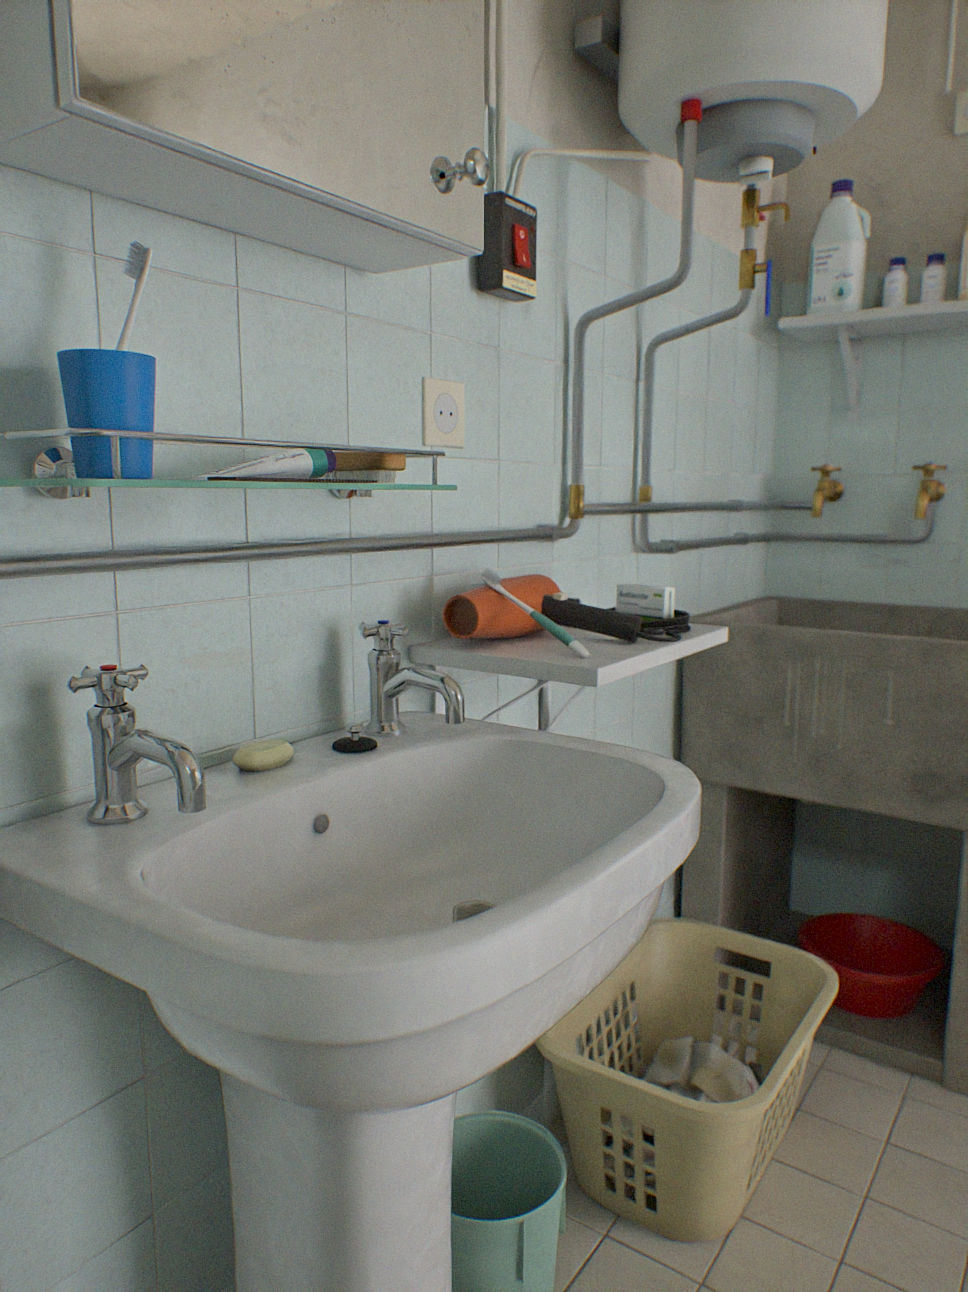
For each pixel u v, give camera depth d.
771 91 1.227
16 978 0.780
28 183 0.725
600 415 1.526
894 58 2.013
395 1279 0.852
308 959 0.536
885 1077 1.760
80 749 0.808
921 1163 1.533
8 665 0.749
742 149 1.298
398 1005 0.537
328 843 0.894
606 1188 1.423
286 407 0.965
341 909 0.887
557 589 1.251
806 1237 1.380
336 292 1.008
